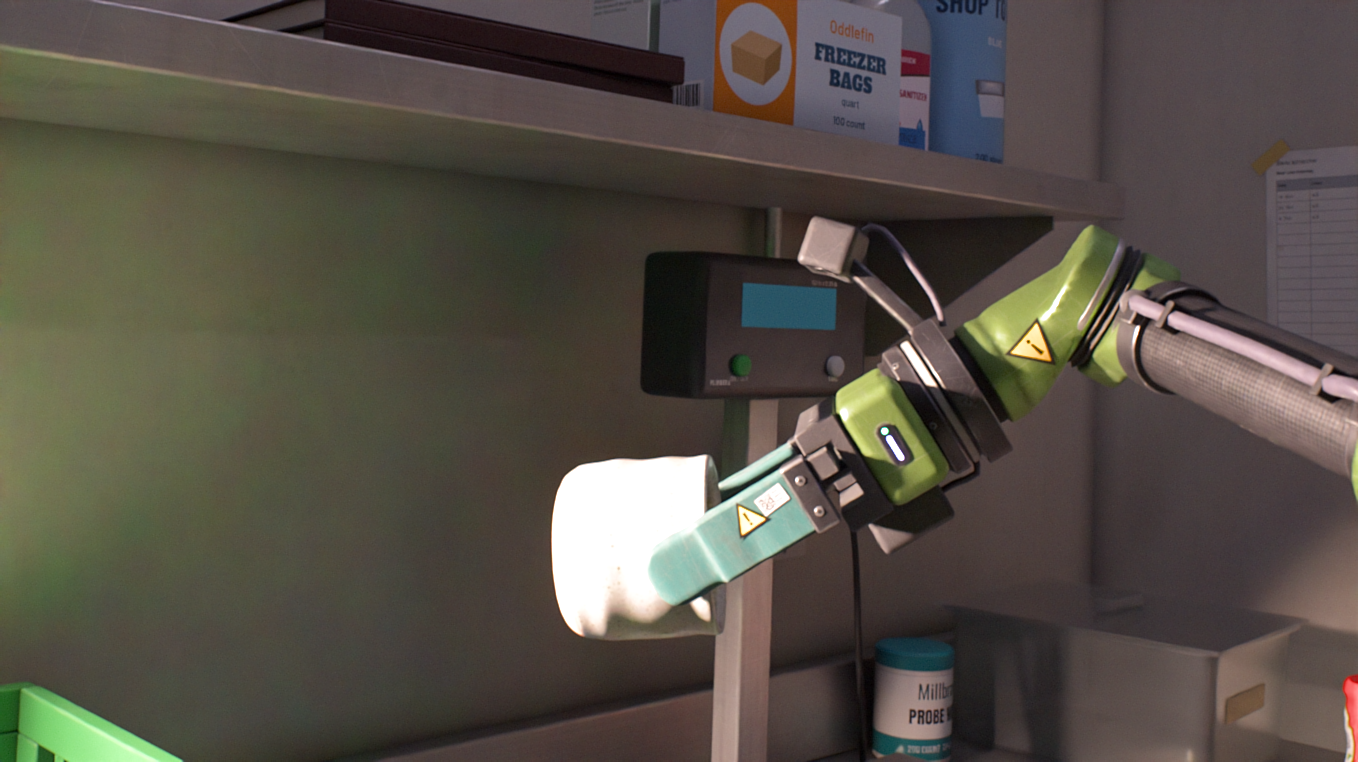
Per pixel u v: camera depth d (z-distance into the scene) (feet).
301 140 3.491
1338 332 5.833
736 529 2.017
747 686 4.025
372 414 3.937
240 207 3.672
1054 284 2.098
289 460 3.762
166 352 3.533
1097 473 6.552
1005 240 4.987
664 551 2.038
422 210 4.054
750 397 3.949
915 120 4.730
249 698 3.679
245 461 3.676
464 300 4.152
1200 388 1.836
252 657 3.685
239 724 3.659
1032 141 6.236
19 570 3.288
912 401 2.073
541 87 3.158
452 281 4.123
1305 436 1.661
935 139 4.925
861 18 4.156
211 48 2.625
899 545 2.119
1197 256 6.276
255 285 3.699
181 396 3.559
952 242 5.142
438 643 4.081
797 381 4.054
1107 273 2.048
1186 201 6.327
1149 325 1.935
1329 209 5.887
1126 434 6.463
